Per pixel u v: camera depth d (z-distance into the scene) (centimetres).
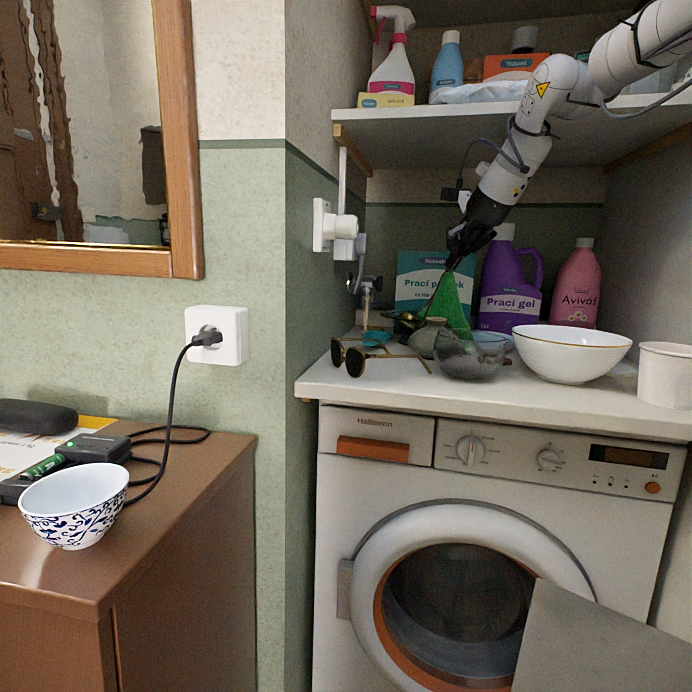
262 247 58.2
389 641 80.7
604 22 100.3
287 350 61.9
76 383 70.6
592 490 68.3
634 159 89.9
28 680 38.7
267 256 58.3
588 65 53.7
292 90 55.6
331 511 80.5
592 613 42.5
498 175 67.9
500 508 73.7
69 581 35.7
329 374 69.8
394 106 76.6
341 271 95.2
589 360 62.7
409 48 110.0
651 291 81.3
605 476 67.3
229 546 59.1
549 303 116.3
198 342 54.8
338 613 81.7
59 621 36.1
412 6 98.6
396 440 73.8
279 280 58.7
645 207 86.5
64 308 67.7
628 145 86.8
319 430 77.6
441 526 71.2
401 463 75.6
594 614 42.4
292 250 60.6
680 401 58.3
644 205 87.0
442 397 61.0
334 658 88.2
